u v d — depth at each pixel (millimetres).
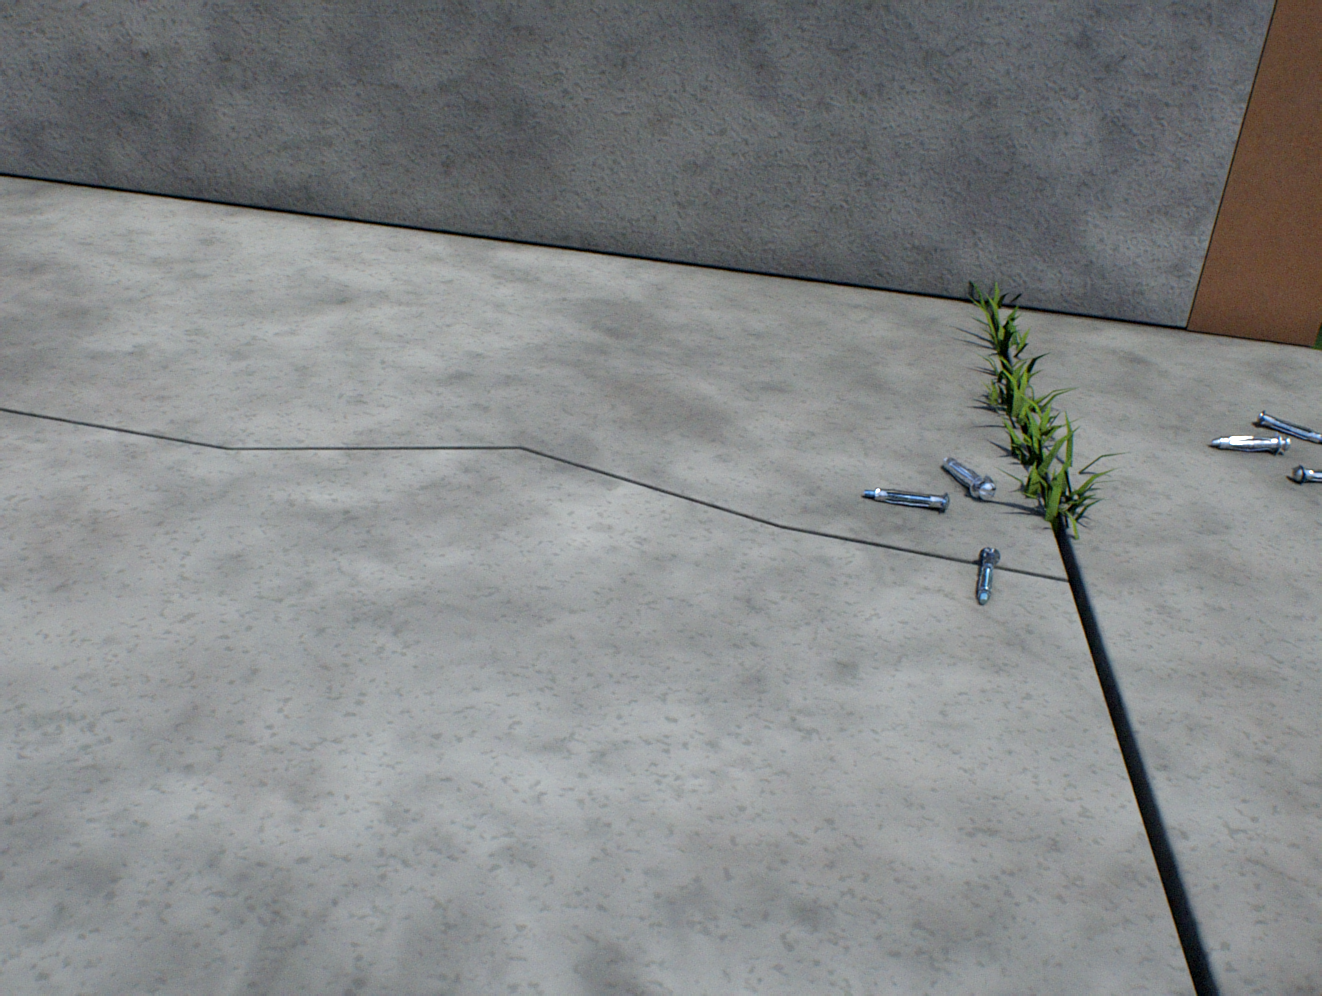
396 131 1485
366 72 1462
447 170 1498
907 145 1442
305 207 1529
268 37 1456
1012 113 1419
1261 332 1489
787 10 1398
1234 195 1433
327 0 1435
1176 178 1431
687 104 1445
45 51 1484
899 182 1459
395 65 1456
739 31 1410
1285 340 1491
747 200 1481
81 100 1503
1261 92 1389
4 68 1496
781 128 1447
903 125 1434
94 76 1491
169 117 1502
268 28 1452
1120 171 1433
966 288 1499
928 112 1426
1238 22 1364
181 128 1505
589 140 1470
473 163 1492
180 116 1500
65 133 1520
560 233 1515
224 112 1494
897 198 1466
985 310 1493
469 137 1481
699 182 1478
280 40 1456
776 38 1410
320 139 1496
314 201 1526
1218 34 1370
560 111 1460
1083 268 1478
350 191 1517
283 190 1524
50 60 1488
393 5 1431
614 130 1463
